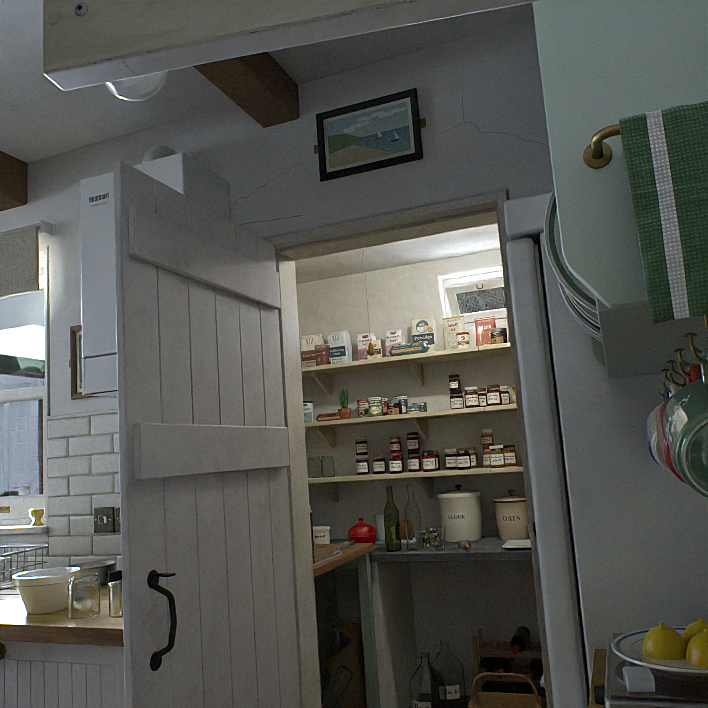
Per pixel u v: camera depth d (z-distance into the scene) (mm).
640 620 1125
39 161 2630
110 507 2309
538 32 558
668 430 580
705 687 821
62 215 2554
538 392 1224
